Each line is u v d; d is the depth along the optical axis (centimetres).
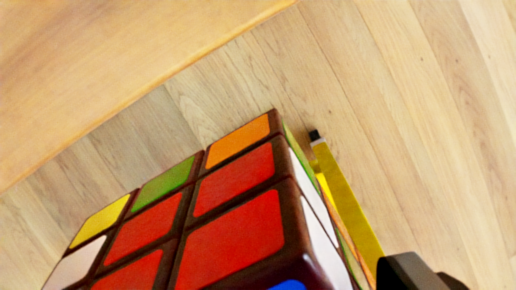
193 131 105.0
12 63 21.5
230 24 20.9
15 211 112.9
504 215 111.0
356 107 102.6
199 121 104.3
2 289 122.0
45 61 21.5
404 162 106.6
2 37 21.0
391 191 109.1
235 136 8.9
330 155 85.4
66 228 114.0
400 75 100.0
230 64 100.0
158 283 5.1
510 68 98.4
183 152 106.7
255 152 7.4
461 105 101.8
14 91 22.0
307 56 99.1
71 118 22.5
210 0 20.5
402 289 6.8
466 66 98.7
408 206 110.3
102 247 7.6
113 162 107.8
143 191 9.3
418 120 103.3
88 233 8.9
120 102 22.2
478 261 115.6
